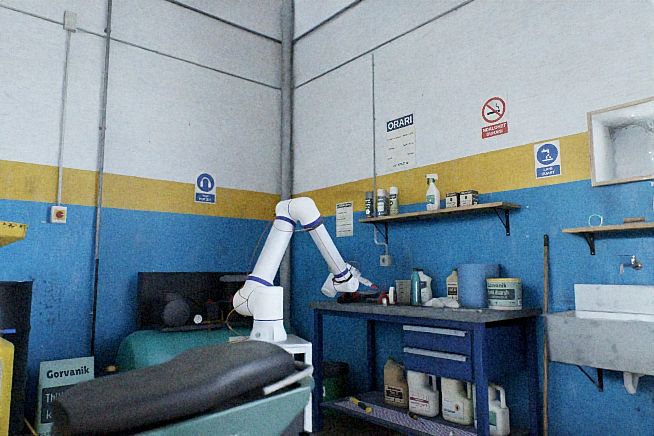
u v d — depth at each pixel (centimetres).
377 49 396.3
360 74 410.1
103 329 356.5
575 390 259.1
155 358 327.4
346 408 316.6
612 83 256.1
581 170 265.0
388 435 318.1
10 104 330.7
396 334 358.3
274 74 483.0
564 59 276.8
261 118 467.6
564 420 262.3
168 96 406.8
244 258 440.8
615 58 255.9
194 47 427.1
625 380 218.2
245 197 447.5
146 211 385.6
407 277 354.2
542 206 280.4
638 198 242.8
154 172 392.8
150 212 387.7
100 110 369.5
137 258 377.5
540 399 273.1
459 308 274.6
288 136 470.6
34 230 333.2
